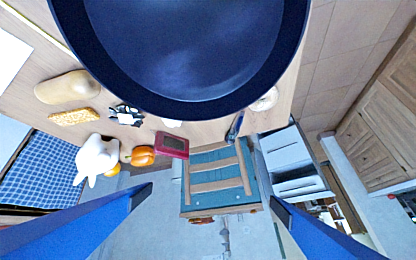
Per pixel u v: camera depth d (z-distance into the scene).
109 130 0.490
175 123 0.435
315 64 1.235
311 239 0.073
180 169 2.262
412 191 1.495
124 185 2.650
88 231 0.063
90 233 0.064
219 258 1.806
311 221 0.077
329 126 2.076
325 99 1.604
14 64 0.289
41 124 0.439
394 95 1.176
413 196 1.411
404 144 1.188
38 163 1.213
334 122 2.001
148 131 0.513
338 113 1.838
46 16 0.236
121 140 0.545
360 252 0.054
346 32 1.043
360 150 1.673
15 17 0.233
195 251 1.915
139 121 0.422
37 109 0.391
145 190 0.111
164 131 0.521
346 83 1.439
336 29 1.020
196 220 1.686
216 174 1.841
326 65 1.252
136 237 2.213
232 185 0.839
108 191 2.453
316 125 2.026
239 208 1.560
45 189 1.218
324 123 2.001
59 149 1.370
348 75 1.360
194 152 0.993
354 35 1.064
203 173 1.897
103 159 0.448
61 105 0.386
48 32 0.253
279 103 0.451
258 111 0.474
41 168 1.224
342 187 3.220
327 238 0.064
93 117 0.412
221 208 1.609
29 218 1.077
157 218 2.265
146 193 0.113
